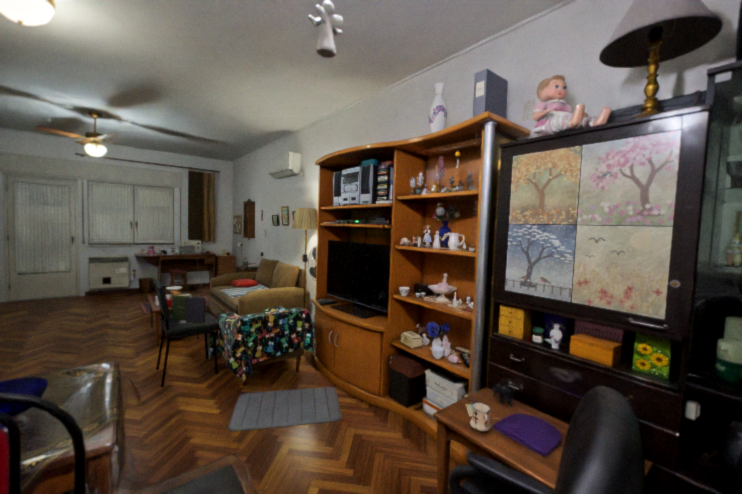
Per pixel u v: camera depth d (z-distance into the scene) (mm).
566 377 1557
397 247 2535
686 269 1226
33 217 5423
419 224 2721
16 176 5300
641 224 1335
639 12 1260
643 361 1381
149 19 2214
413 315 2749
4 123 4867
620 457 489
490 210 1859
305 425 2307
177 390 2722
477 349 1889
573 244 1534
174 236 6701
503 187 1801
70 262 5747
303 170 4589
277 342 2919
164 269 6583
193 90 3393
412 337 2460
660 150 1286
